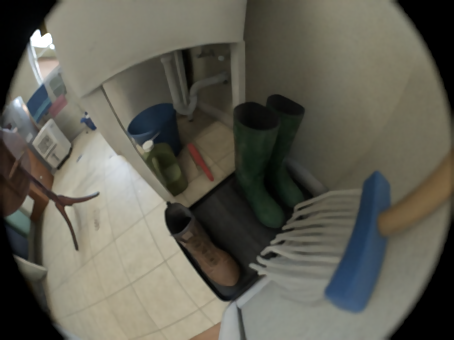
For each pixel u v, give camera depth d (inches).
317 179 19.47
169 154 17.97
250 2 9.31
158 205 21.23
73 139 42.49
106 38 3.10
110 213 19.53
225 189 22.78
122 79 18.88
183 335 8.14
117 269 13.21
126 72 18.58
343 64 7.61
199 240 13.03
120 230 17.74
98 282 10.29
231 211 20.39
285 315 4.48
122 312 8.25
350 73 7.55
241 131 11.10
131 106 24.41
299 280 3.17
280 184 19.63
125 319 7.50
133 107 24.96
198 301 12.15
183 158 27.61
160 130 19.24
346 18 3.66
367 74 5.90
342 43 6.12
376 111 6.98
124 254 15.20
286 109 15.04
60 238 12.14
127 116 21.44
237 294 12.10
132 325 7.16
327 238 3.81
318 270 2.92
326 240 3.83
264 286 11.17
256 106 12.79
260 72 17.26
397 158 3.63
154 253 16.15
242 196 21.11
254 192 17.47
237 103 16.58
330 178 17.04
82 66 3.01
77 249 12.52
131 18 3.27
